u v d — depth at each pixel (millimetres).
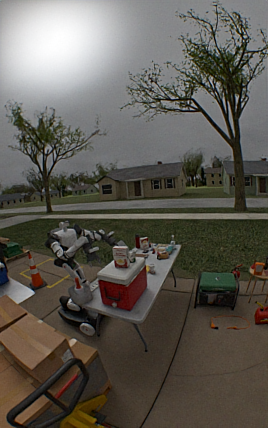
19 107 9281
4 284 2859
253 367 909
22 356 564
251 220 6409
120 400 887
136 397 917
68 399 577
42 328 815
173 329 1807
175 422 586
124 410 772
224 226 5997
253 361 982
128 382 1102
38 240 6406
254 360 988
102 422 569
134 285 1389
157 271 2001
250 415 388
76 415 334
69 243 1820
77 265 2016
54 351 662
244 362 1022
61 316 2040
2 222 12974
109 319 2114
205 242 4696
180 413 673
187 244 4652
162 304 2357
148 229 6732
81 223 9050
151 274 1944
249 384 734
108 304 1409
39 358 581
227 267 3058
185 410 695
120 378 1155
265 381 671
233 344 1321
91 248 1423
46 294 2721
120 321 2064
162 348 1524
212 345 1408
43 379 531
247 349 1173
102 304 1442
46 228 8604
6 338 662
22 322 838
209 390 846
